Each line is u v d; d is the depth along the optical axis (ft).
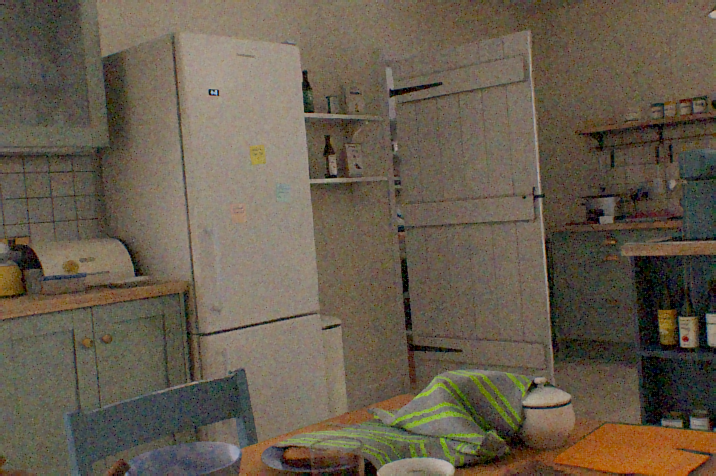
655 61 18.048
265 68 10.892
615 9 18.582
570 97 19.515
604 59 18.855
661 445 3.763
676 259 10.346
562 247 17.802
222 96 10.360
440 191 15.504
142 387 9.716
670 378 10.521
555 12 19.608
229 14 13.302
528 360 14.450
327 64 14.889
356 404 15.051
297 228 11.209
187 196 10.106
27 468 8.686
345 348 14.973
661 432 3.962
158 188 10.516
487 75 14.551
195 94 10.062
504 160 14.540
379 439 3.975
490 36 18.730
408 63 15.766
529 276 14.389
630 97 18.503
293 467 3.749
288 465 3.816
